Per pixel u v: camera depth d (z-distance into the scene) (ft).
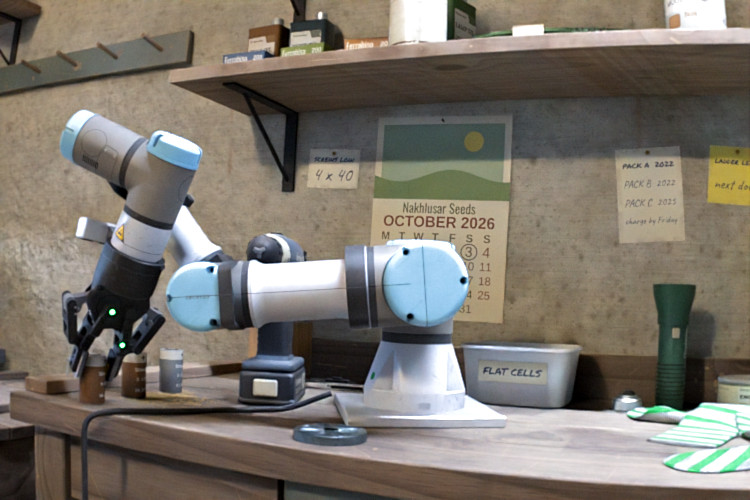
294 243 3.298
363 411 2.814
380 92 3.950
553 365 3.260
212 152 4.696
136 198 2.612
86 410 2.656
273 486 2.459
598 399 3.597
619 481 1.924
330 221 4.329
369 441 2.454
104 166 2.614
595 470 2.062
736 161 3.483
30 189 5.355
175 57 4.808
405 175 4.162
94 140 2.602
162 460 2.647
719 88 3.416
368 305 2.556
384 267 2.565
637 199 3.668
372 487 2.191
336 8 4.443
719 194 3.506
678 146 3.605
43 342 5.168
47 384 2.876
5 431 3.244
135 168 2.594
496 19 4.046
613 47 2.994
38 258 5.254
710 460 2.090
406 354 2.912
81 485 2.801
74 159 2.648
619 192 3.707
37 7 5.467
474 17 3.918
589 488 1.946
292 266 2.647
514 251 3.902
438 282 2.517
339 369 4.149
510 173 3.935
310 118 4.441
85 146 2.604
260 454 2.347
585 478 1.967
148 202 2.603
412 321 2.514
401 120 4.200
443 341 2.966
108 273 2.629
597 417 3.047
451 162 4.065
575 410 3.249
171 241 2.946
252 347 3.922
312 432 2.391
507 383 3.347
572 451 2.342
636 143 3.699
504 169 3.948
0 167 5.531
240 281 2.585
